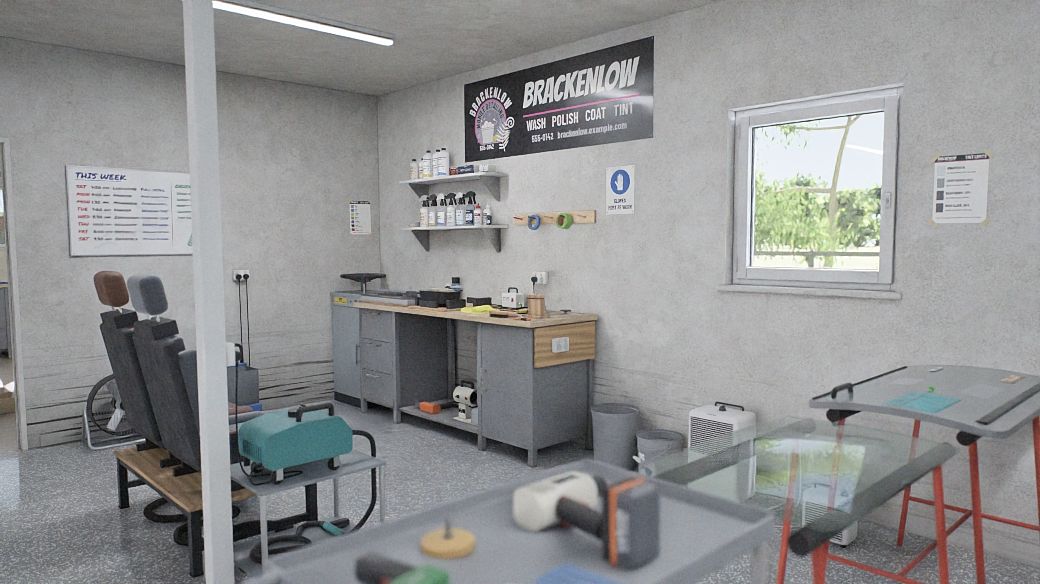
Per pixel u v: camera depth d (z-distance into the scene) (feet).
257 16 13.060
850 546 10.554
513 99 16.933
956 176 10.322
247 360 18.899
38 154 15.479
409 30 14.652
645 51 14.121
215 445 8.745
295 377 19.860
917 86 10.629
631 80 14.408
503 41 15.482
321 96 19.947
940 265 10.541
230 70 17.977
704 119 13.259
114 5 13.041
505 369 14.710
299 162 19.604
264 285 19.108
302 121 19.600
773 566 9.915
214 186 8.571
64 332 15.991
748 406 12.937
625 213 14.708
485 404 15.241
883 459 11.283
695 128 13.408
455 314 15.627
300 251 19.763
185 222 17.608
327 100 20.078
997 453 10.148
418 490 13.015
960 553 10.302
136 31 14.643
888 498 5.517
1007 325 9.974
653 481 4.699
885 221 11.225
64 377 16.037
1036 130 9.607
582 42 15.296
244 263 18.705
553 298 16.355
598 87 15.037
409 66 17.644
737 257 13.120
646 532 3.607
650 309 14.396
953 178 10.351
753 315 12.764
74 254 16.015
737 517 4.258
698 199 13.448
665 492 4.634
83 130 16.035
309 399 20.145
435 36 15.086
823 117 11.879
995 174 9.976
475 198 18.161
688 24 13.391
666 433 13.879
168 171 17.267
